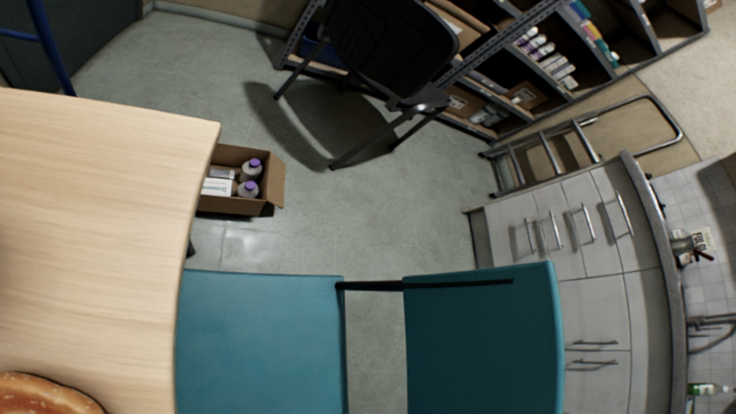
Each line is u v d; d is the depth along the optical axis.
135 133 0.164
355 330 0.894
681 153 0.821
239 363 0.342
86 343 0.098
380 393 0.809
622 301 0.638
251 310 0.393
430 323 0.293
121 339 0.110
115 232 0.135
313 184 1.085
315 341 0.414
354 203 1.138
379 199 1.212
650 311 0.539
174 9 1.093
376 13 0.548
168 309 0.132
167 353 0.120
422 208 1.317
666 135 0.894
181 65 1.015
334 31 0.706
